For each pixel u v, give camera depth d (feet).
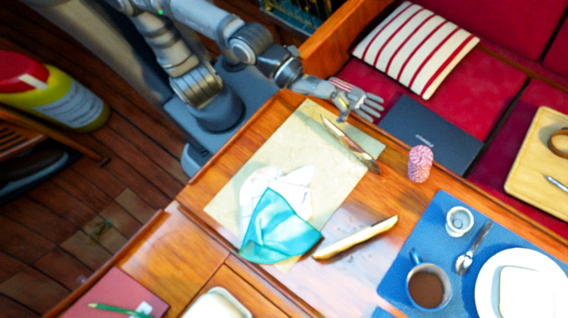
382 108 4.069
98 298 2.375
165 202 5.214
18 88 4.850
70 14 2.711
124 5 2.437
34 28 6.548
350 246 2.446
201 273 2.466
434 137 3.900
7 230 5.087
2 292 4.782
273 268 2.479
